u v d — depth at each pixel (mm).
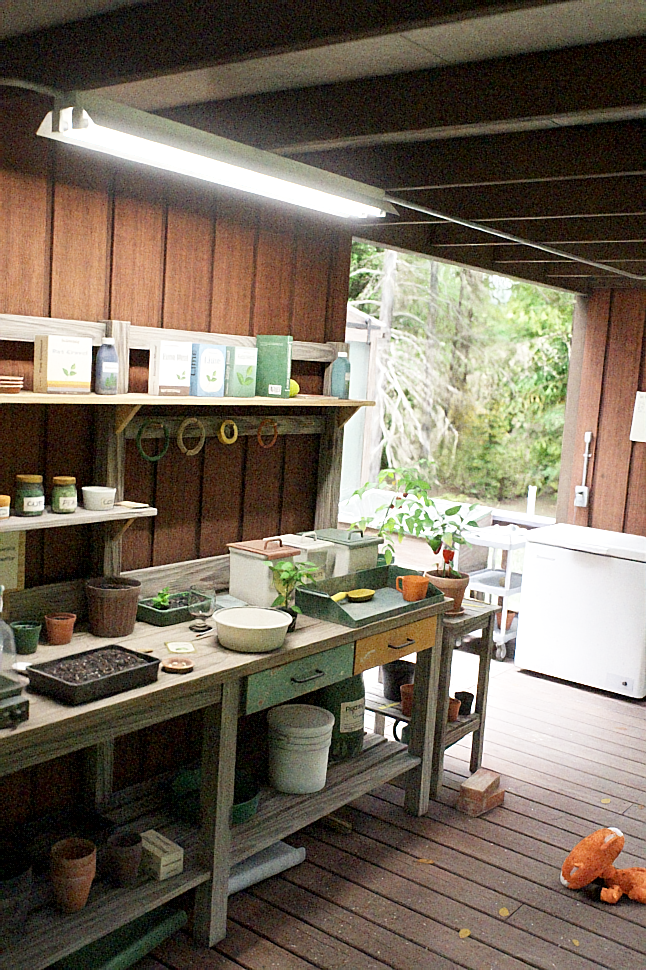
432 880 3250
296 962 2756
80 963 2617
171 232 3142
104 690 2369
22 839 2834
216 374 3153
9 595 2764
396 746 3769
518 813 3799
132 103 2759
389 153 3046
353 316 6591
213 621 3112
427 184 2969
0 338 2622
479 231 4221
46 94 2178
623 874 3240
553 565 5395
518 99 2118
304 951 2809
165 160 2511
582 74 2027
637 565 5102
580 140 2664
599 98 2008
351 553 3570
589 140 2649
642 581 5091
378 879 3233
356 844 3460
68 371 2677
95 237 2904
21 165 2673
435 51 2135
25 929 2428
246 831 3039
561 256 4637
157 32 1929
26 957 2317
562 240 3991
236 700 2747
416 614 3430
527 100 2106
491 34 2004
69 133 2208
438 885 3220
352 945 2859
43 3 1993
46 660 2447
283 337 3366
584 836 3637
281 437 3738
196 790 3275
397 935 2919
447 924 2998
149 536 3254
